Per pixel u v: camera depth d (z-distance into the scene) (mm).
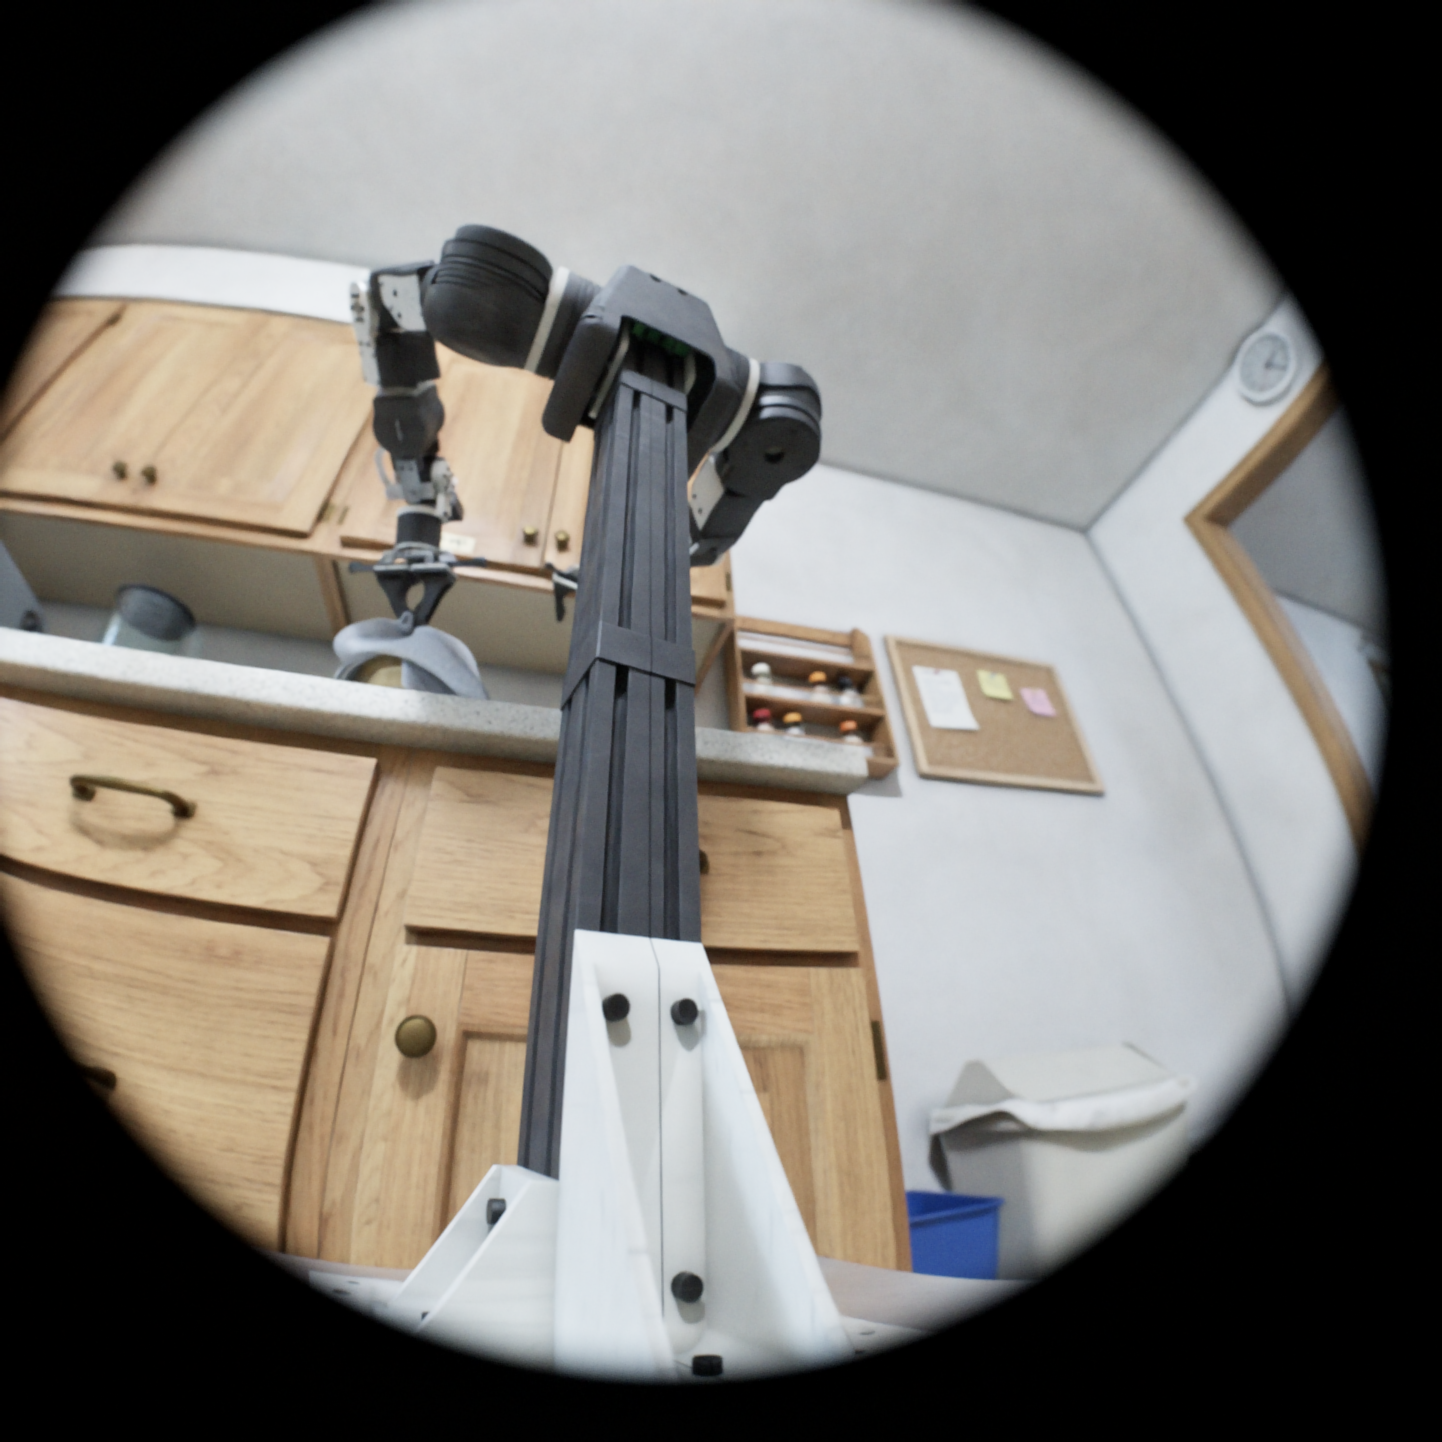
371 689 586
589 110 1352
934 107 1324
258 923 486
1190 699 1891
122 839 472
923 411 2020
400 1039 430
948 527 2175
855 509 2089
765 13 1179
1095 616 2105
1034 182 1443
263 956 457
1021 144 1371
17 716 496
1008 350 1835
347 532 1083
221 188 1414
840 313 1764
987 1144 867
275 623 1261
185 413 1156
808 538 1932
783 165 1453
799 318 1779
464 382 1426
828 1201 452
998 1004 1206
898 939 1242
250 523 1046
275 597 1197
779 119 1368
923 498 2244
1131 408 1971
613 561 386
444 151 1410
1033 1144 793
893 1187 482
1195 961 1375
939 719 1604
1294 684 1541
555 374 568
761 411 604
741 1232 188
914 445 2128
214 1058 406
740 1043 515
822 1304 150
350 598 1203
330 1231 375
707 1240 202
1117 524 2274
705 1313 187
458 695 701
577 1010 229
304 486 1120
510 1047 474
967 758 1554
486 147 1409
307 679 575
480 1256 178
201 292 1405
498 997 487
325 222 1525
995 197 1485
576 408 539
